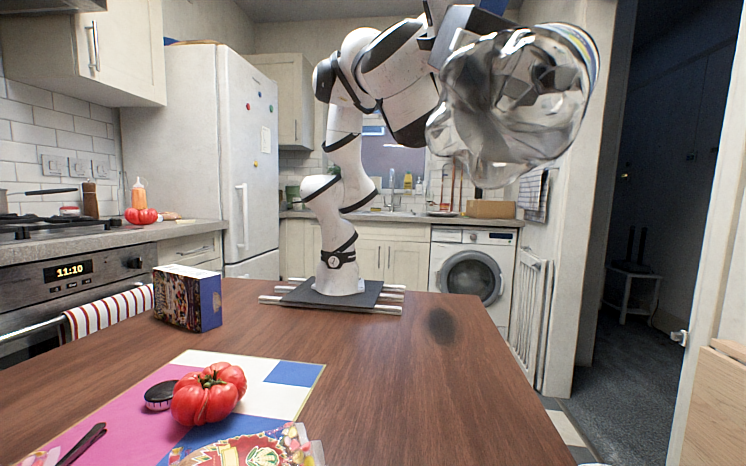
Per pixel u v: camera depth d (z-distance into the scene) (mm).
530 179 1856
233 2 2523
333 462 416
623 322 2718
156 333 772
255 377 599
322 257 1034
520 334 1914
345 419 496
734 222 719
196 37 2135
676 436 836
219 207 1572
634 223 3029
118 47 1264
